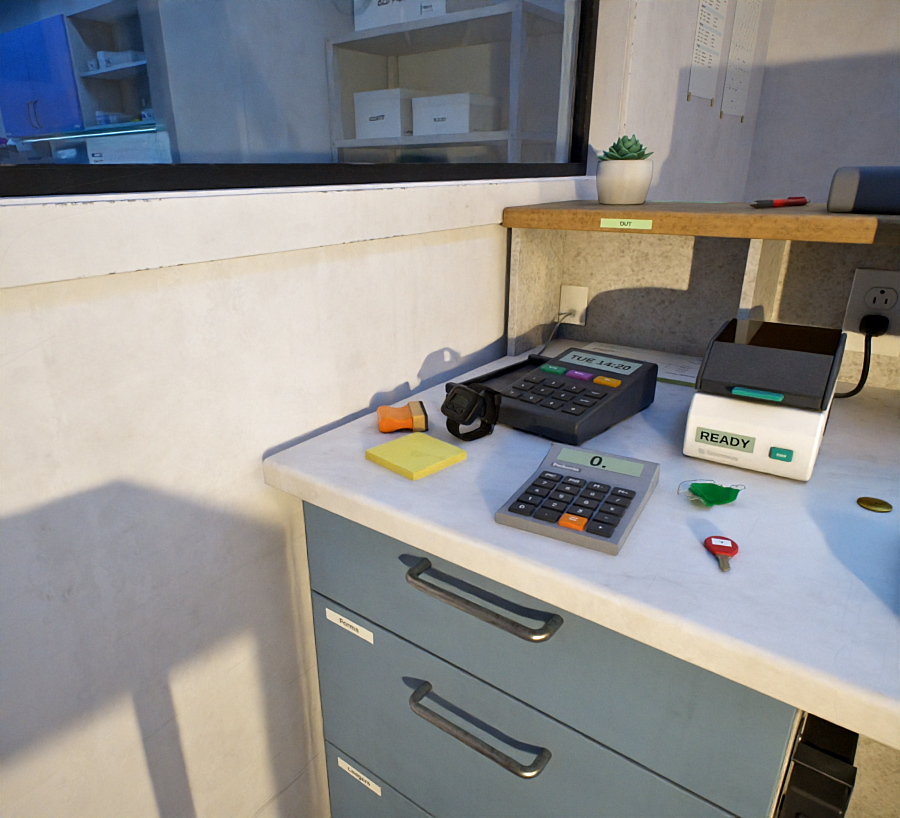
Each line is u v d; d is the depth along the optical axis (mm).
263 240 641
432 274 890
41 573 551
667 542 523
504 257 1028
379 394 856
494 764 659
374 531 667
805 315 907
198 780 750
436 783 733
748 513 565
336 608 753
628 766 549
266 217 637
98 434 563
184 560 666
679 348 1030
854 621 430
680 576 479
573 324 1126
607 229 879
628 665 518
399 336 863
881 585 466
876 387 878
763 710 457
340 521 698
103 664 618
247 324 663
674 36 1371
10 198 484
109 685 628
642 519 557
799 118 1961
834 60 1869
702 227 804
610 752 558
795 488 607
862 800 1066
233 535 710
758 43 1867
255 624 768
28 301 496
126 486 595
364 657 747
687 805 523
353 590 721
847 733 576
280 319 695
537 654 576
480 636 615
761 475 633
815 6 1859
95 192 572
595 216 884
